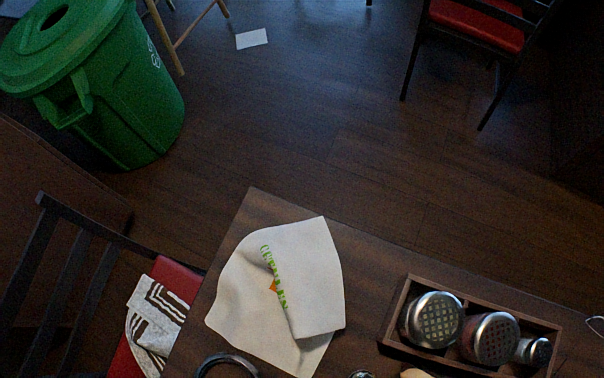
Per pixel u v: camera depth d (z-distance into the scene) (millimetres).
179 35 1691
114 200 1070
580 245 1107
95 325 1120
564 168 1127
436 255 1161
